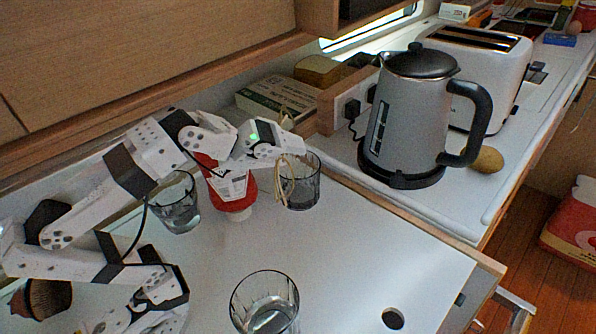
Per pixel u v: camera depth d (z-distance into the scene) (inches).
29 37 15.11
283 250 20.13
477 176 24.20
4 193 16.05
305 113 29.09
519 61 23.38
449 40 27.26
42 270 10.27
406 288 17.79
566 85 33.91
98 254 11.79
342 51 43.72
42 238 9.80
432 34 27.37
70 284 18.54
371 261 19.19
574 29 42.65
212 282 18.71
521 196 68.83
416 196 22.98
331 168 25.97
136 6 17.84
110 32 17.45
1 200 15.88
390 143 22.12
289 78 34.49
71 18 15.96
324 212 22.33
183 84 21.47
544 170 66.98
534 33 44.84
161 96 20.69
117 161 11.03
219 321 16.96
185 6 19.81
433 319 16.44
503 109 25.67
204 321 17.00
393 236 20.48
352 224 21.40
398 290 17.72
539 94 32.81
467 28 28.01
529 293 52.69
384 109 21.33
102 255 11.89
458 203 22.26
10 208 16.31
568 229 53.50
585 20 43.60
